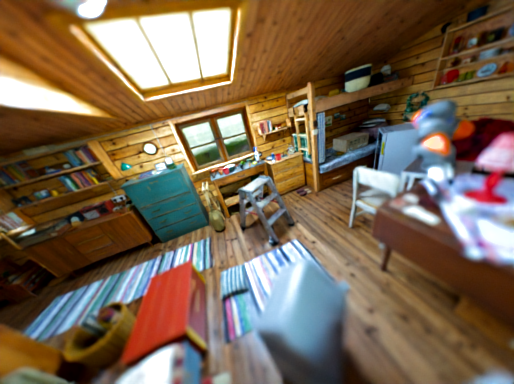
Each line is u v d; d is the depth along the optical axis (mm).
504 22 1715
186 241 2439
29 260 2269
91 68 1135
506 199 884
